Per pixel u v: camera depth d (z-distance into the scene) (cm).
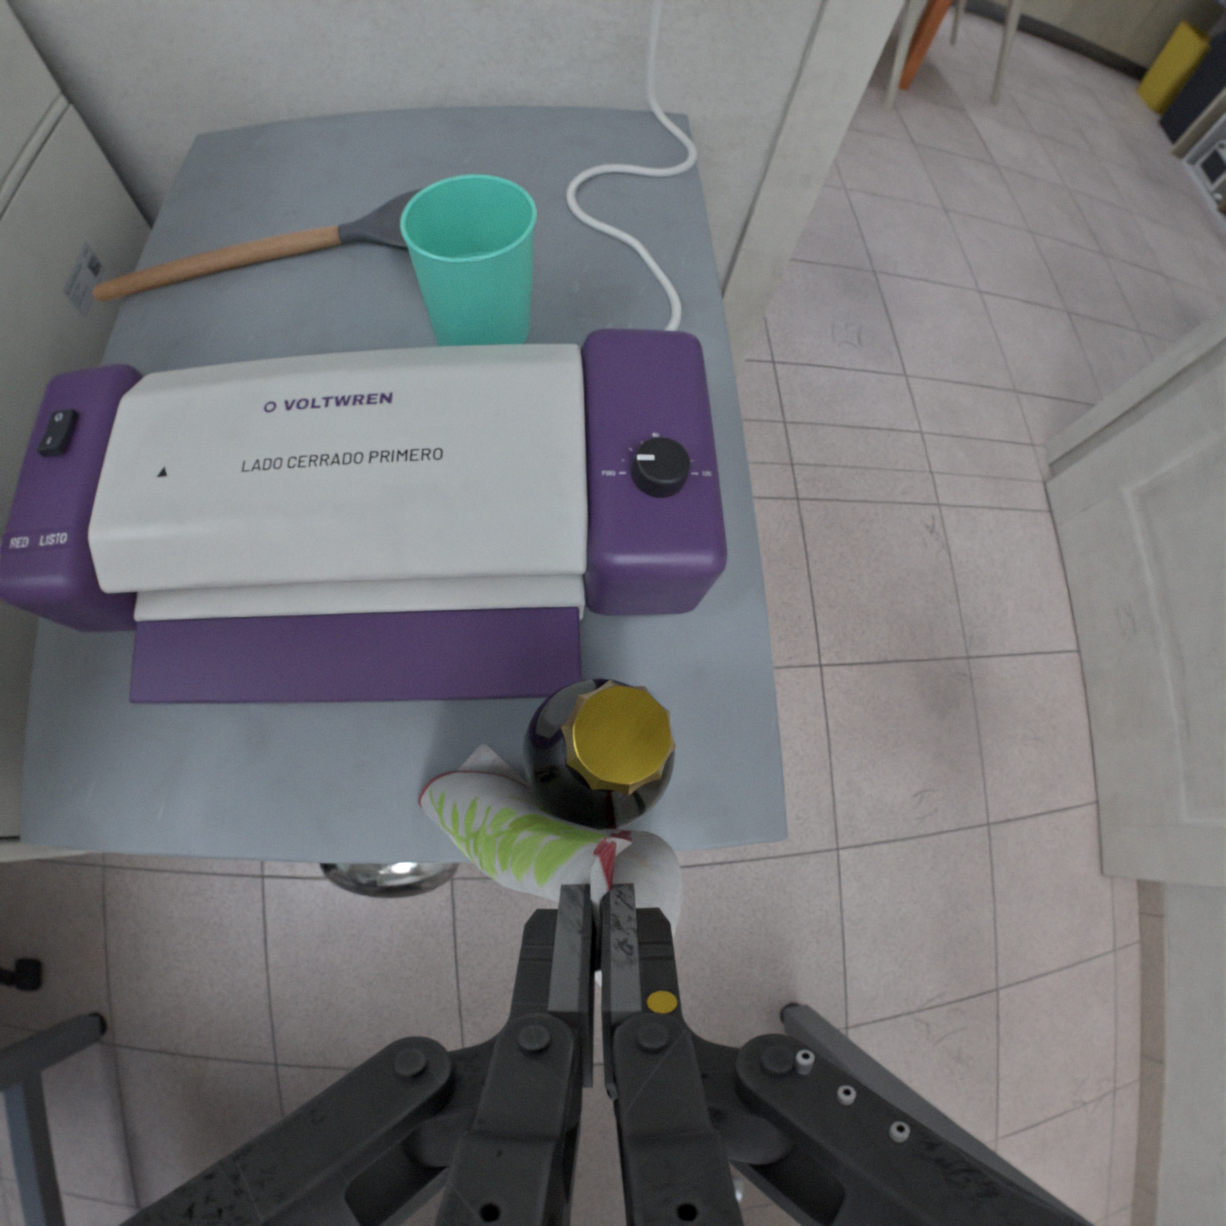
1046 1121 95.1
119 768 30.0
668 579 28.4
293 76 40.5
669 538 27.7
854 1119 7.0
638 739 14.3
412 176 42.7
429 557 27.4
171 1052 82.1
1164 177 187.9
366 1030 88.5
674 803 33.5
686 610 33.8
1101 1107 96.6
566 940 10.9
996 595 121.3
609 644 35.2
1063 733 115.7
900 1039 97.4
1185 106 186.8
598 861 12.3
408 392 28.0
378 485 26.7
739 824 33.6
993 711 114.9
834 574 117.6
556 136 45.5
